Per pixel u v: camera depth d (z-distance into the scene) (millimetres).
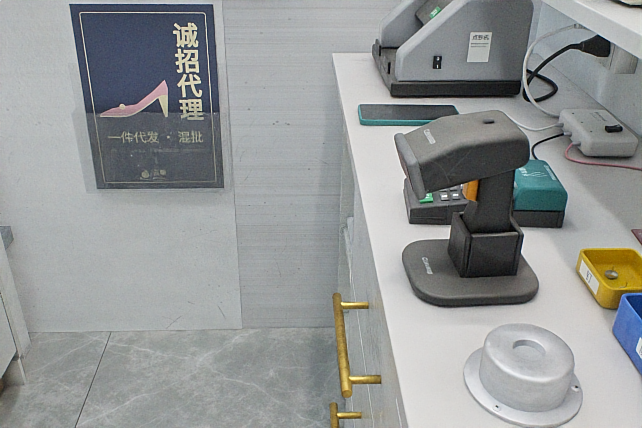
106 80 1381
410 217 720
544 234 708
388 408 623
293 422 1463
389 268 646
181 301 1697
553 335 504
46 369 1604
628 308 532
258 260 1642
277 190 1544
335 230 1607
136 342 1696
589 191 801
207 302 1702
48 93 1403
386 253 671
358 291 907
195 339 1710
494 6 1030
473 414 478
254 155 1496
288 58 1386
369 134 957
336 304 780
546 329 511
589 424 471
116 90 1391
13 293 1575
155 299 1690
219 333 1732
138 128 1430
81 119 1435
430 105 1044
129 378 1580
